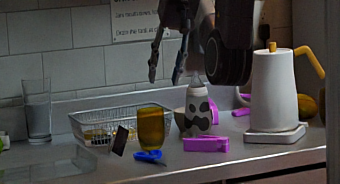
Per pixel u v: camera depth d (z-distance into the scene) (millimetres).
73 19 2513
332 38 1543
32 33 2469
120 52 2587
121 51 2588
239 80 1792
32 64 2482
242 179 2156
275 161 2114
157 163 2092
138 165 2084
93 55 2554
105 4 2547
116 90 2599
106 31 2560
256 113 2240
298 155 2139
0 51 2438
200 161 2085
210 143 2170
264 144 2226
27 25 2460
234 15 1743
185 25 2006
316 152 2160
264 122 2227
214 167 2046
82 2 2517
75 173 2015
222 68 1757
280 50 2287
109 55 2574
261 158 2096
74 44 2525
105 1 2545
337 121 1568
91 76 2560
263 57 2211
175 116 2438
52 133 2517
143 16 2599
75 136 2421
